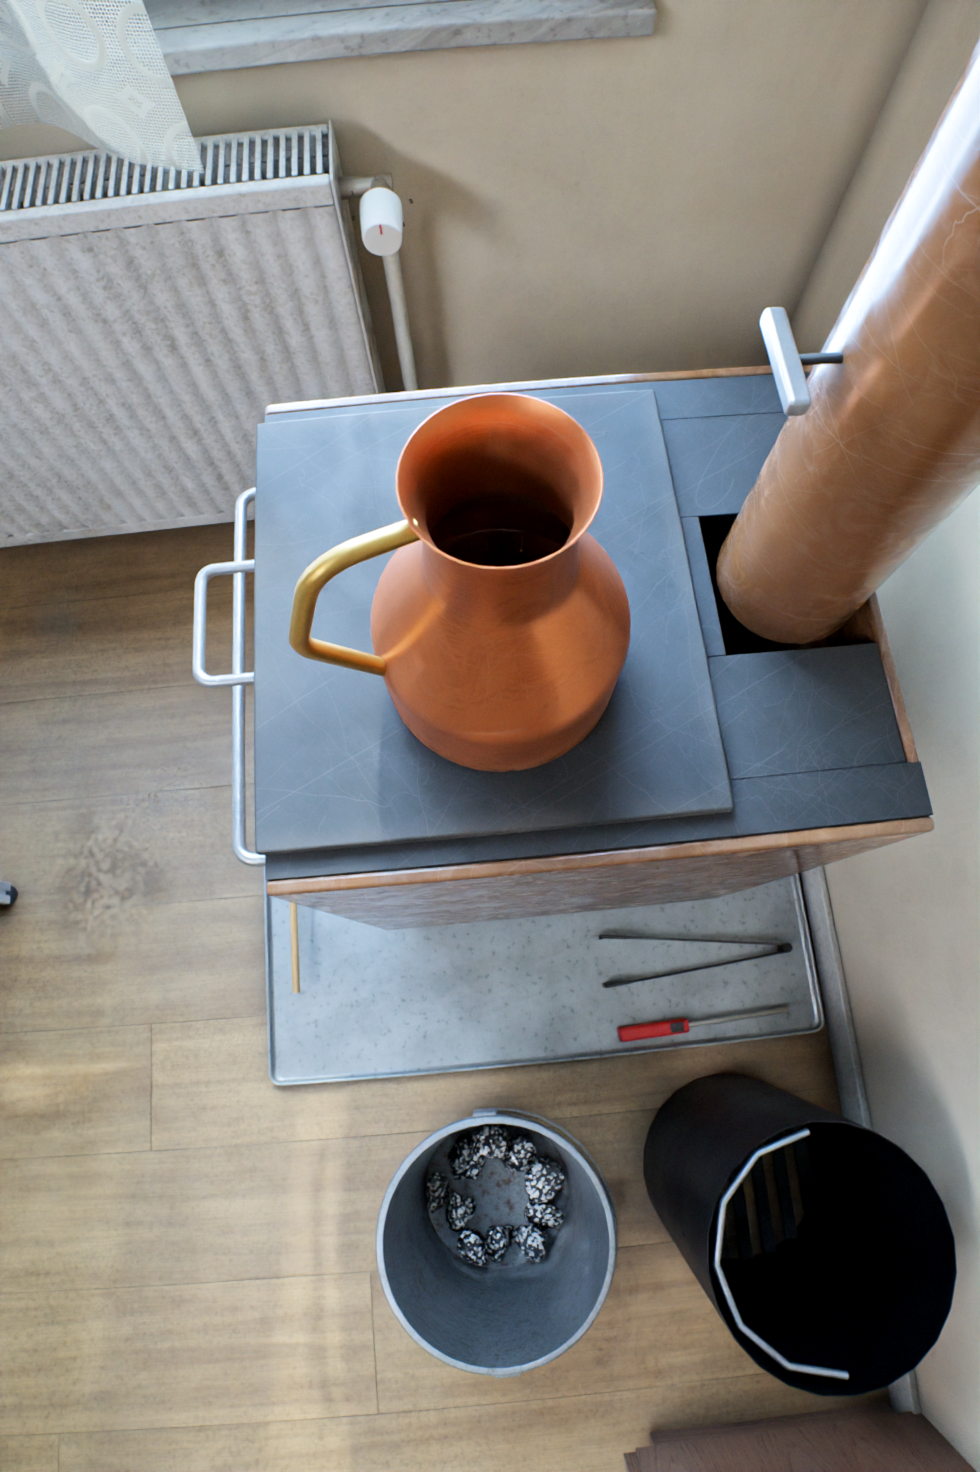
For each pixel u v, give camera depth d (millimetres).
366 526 654
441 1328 954
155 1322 1122
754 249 1023
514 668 462
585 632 472
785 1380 768
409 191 903
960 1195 893
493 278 1039
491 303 1080
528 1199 1147
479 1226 1154
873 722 612
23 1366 1104
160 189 754
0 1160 1190
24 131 784
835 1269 992
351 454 676
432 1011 1247
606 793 586
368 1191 1174
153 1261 1147
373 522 655
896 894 1006
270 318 914
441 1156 1184
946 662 852
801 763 604
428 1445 1072
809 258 1043
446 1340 935
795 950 1265
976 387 347
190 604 1467
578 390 708
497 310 1093
